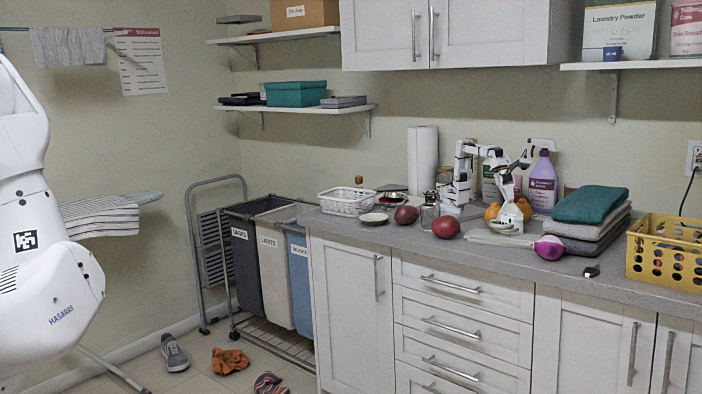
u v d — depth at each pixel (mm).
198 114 2814
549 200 1767
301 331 2449
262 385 2375
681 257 1228
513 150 1928
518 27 1514
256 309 2657
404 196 1981
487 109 1961
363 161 2433
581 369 1356
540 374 1430
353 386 1986
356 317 1888
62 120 2297
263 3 2647
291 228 2264
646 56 1462
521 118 1881
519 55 1523
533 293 1390
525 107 1862
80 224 2021
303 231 2215
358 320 1885
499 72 1898
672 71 1543
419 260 1625
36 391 2345
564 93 1762
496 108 1936
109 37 2271
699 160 1541
